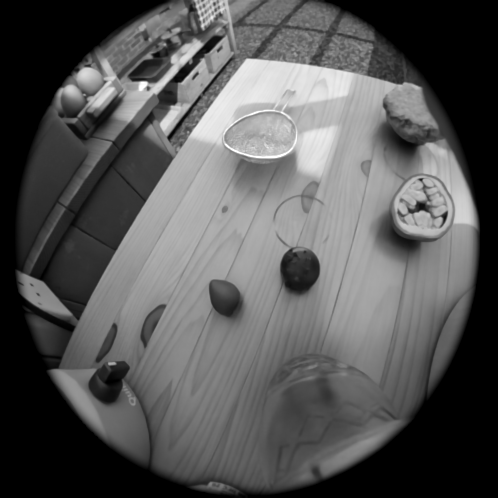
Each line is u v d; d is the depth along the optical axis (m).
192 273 0.191
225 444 0.136
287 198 0.205
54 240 0.256
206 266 0.191
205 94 1.801
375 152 0.209
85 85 0.283
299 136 0.233
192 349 0.166
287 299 0.169
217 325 0.170
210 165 0.238
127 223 0.386
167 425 0.146
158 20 2.768
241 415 0.143
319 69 0.278
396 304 0.153
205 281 0.186
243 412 0.143
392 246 0.170
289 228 0.192
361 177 0.200
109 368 0.124
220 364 0.159
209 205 0.217
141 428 0.136
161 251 0.205
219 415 0.145
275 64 0.299
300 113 0.247
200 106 1.740
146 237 0.215
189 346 0.167
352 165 0.207
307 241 0.185
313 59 1.776
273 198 0.207
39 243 0.244
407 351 0.139
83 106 0.291
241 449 0.133
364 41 1.833
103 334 0.182
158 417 0.149
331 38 1.906
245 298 0.175
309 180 0.208
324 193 0.200
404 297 0.153
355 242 0.177
